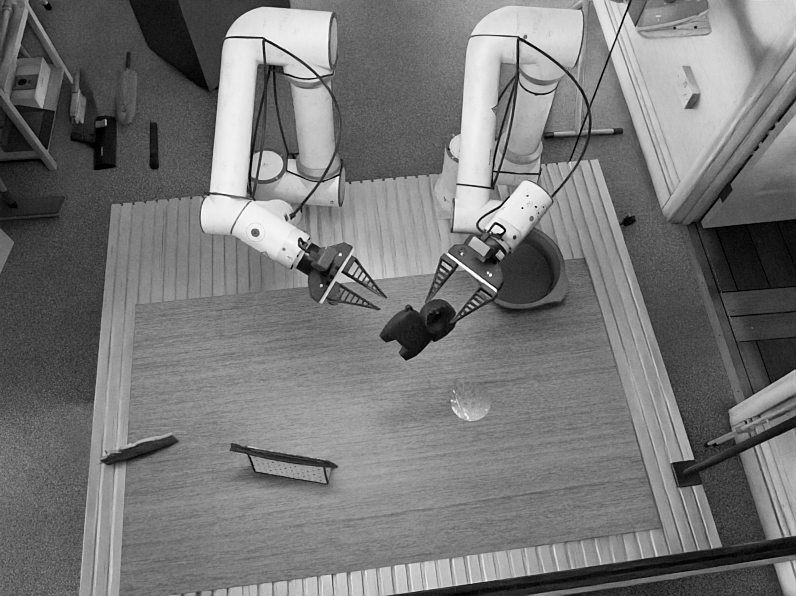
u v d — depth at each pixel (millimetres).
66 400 2337
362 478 1537
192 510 1496
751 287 2602
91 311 2496
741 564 730
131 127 2902
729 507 2216
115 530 1474
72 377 2376
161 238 1821
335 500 1513
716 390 2404
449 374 1657
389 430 1589
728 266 2643
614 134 2939
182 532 1474
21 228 2656
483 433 1591
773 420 2117
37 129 2755
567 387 1648
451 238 1850
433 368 1663
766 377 2431
